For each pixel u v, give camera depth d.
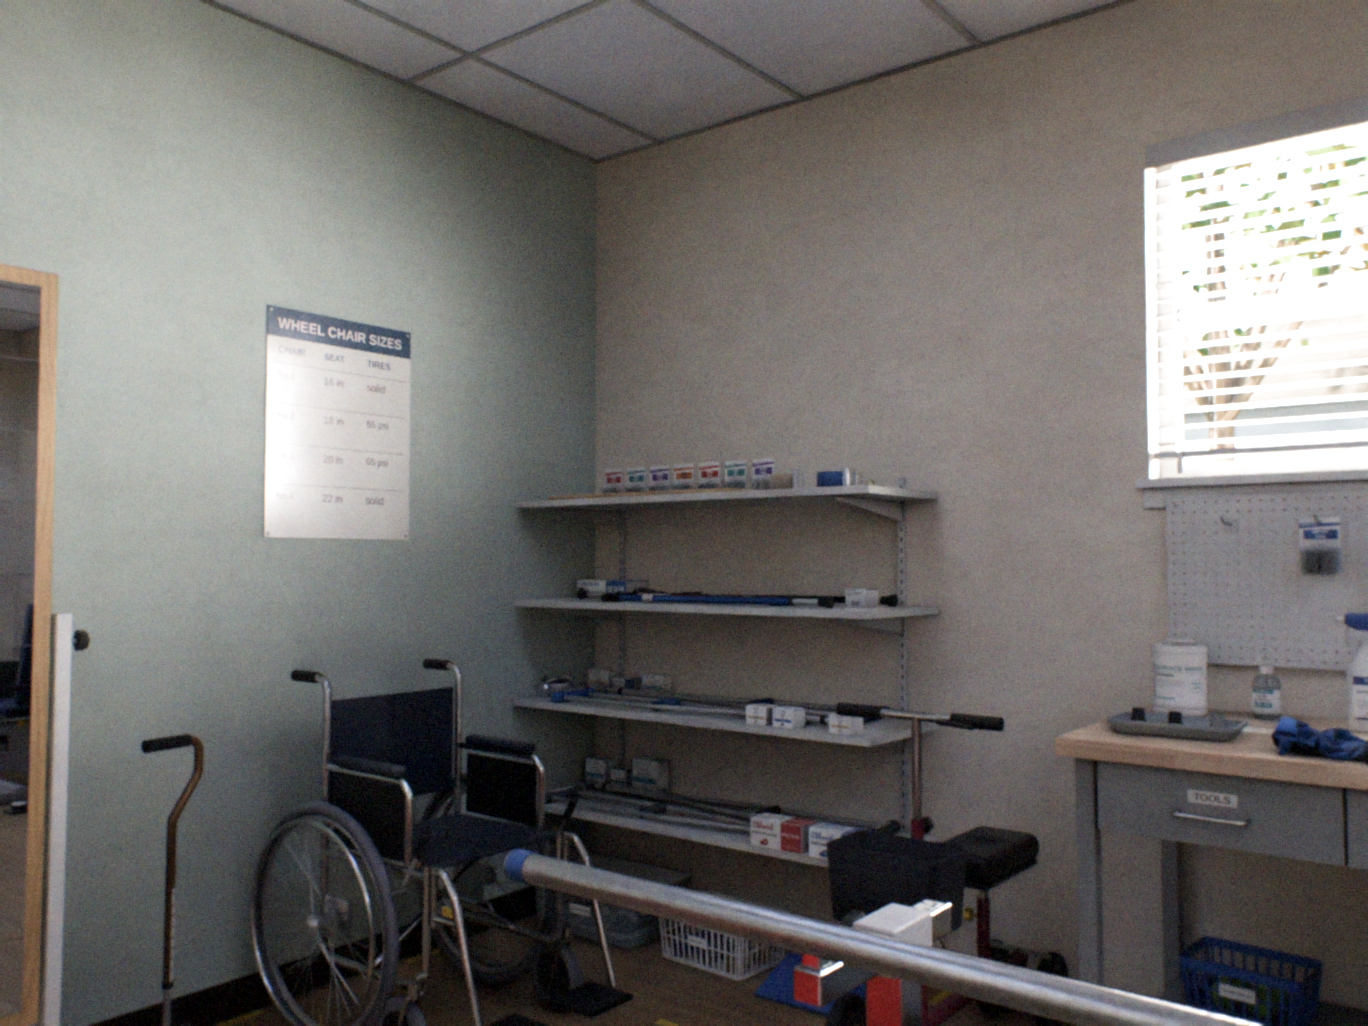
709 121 3.899
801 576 3.662
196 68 3.054
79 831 2.769
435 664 3.394
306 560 3.274
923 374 3.414
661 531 4.037
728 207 3.897
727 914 1.276
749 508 3.800
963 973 1.099
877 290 3.522
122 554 2.864
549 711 4.028
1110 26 3.100
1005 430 3.247
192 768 2.994
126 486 2.876
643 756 3.999
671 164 4.064
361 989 3.257
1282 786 2.159
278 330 3.218
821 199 3.662
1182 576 2.916
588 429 4.224
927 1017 2.574
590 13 3.137
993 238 3.289
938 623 3.357
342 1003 3.155
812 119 3.694
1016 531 3.216
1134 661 3.003
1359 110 2.721
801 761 3.640
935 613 3.328
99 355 2.833
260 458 3.169
